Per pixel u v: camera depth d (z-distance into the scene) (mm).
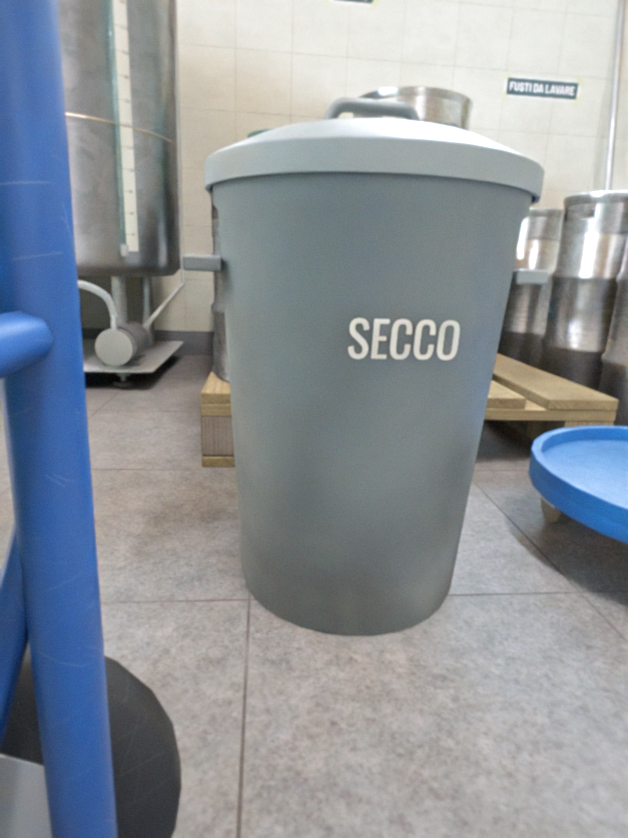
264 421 512
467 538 767
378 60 1932
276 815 370
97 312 2084
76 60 1275
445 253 433
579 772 412
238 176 441
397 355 449
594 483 710
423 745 430
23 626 185
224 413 964
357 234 421
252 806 376
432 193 410
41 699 191
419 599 559
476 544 751
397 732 441
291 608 560
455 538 576
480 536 775
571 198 1307
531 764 417
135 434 1161
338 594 535
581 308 1318
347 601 536
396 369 457
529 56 1975
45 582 176
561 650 545
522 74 1990
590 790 398
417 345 449
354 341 449
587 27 1966
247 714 452
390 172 394
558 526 816
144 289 1888
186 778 394
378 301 437
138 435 1155
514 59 1973
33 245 149
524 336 1696
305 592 544
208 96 1913
